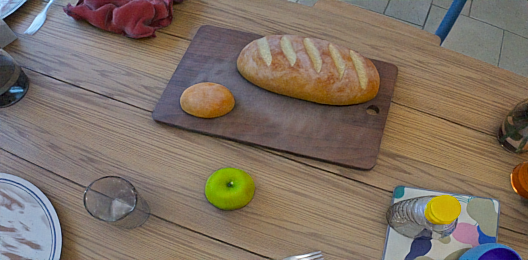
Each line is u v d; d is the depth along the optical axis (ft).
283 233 2.164
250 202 2.239
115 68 2.621
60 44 2.716
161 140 2.399
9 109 2.491
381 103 2.443
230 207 2.101
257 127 2.372
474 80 2.591
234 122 2.386
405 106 2.509
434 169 2.319
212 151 2.370
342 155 2.297
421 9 6.025
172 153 2.364
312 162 2.341
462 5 3.571
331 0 4.115
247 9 2.836
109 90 2.548
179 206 2.227
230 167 2.163
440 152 2.366
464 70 2.625
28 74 2.609
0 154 2.352
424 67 2.630
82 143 2.388
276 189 2.272
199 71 2.538
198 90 2.308
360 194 2.257
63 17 2.827
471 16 5.993
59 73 2.609
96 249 2.113
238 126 2.375
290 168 2.326
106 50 2.686
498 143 2.390
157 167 2.326
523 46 5.757
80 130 2.426
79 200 2.234
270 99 2.452
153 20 2.716
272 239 2.149
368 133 2.356
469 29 5.873
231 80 2.509
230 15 2.812
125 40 2.721
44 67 2.632
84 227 2.166
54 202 2.225
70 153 2.360
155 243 2.135
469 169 2.317
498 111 2.489
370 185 2.287
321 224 2.184
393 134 2.418
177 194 2.257
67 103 2.508
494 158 2.346
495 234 2.126
